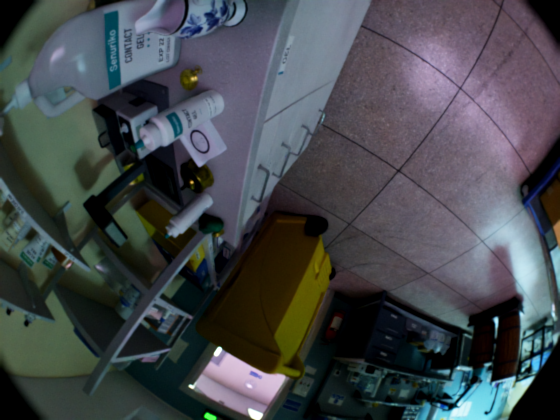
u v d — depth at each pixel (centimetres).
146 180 75.4
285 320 125.4
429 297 179.0
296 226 179.7
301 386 173.9
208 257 104.2
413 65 69.3
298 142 91.8
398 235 147.6
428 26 49.9
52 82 10.3
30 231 31.1
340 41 53.8
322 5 27.5
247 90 29.7
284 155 80.5
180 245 78.8
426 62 64.3
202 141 39.8
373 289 217.7
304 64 41.8
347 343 209.0
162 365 153.3
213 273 128.4
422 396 163.3
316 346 212.9
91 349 40.3
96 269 75.9
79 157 46.7
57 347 42.5
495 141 64.7
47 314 28.9
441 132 83.8
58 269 48.5
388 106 91.6
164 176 63.3
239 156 41.3
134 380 127.1
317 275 166.8
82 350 66.9
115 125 38.3
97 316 61.1
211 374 353.7
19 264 25.1
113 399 68.5
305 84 51.9
